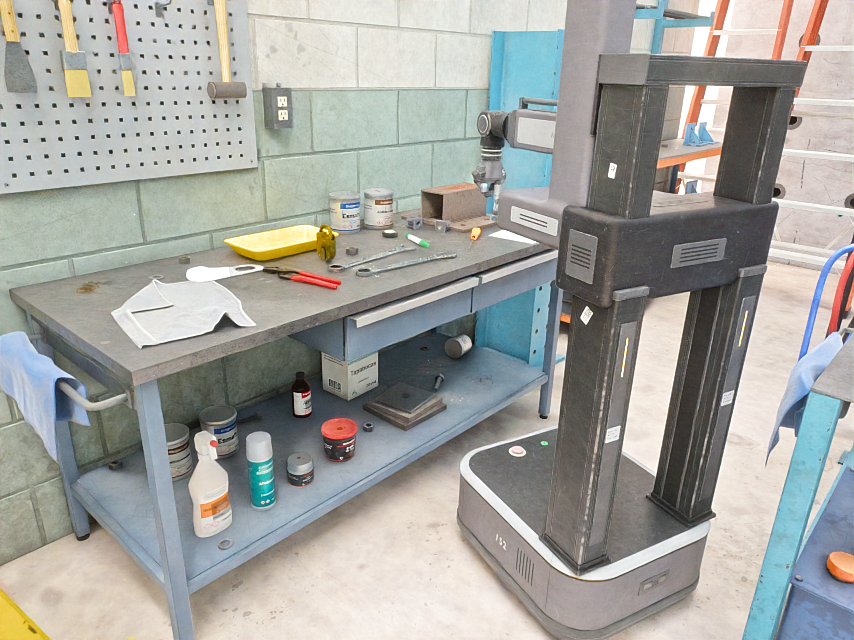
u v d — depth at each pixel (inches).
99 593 65.03
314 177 85.17
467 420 83.78
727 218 49.97
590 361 50.00
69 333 52.85
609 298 46.63
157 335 51.79
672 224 47.19
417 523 76.21
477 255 76.72
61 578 66.78
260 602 64.45
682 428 60.66
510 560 63.36
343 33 82.54
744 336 55.64
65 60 58.12
